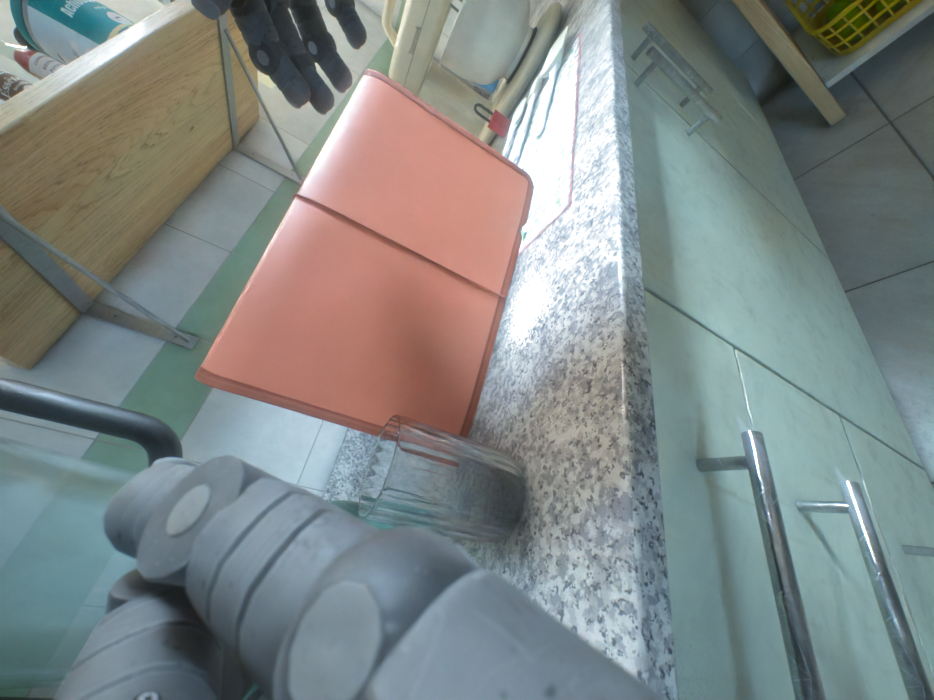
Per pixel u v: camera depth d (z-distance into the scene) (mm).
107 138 464
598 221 283
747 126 857
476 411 349
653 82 573
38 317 478
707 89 575
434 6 688
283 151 846
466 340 360
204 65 583
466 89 880
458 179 394
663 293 324
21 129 362
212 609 53
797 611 181
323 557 51
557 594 178
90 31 455
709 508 243
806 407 396
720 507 249
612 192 281
